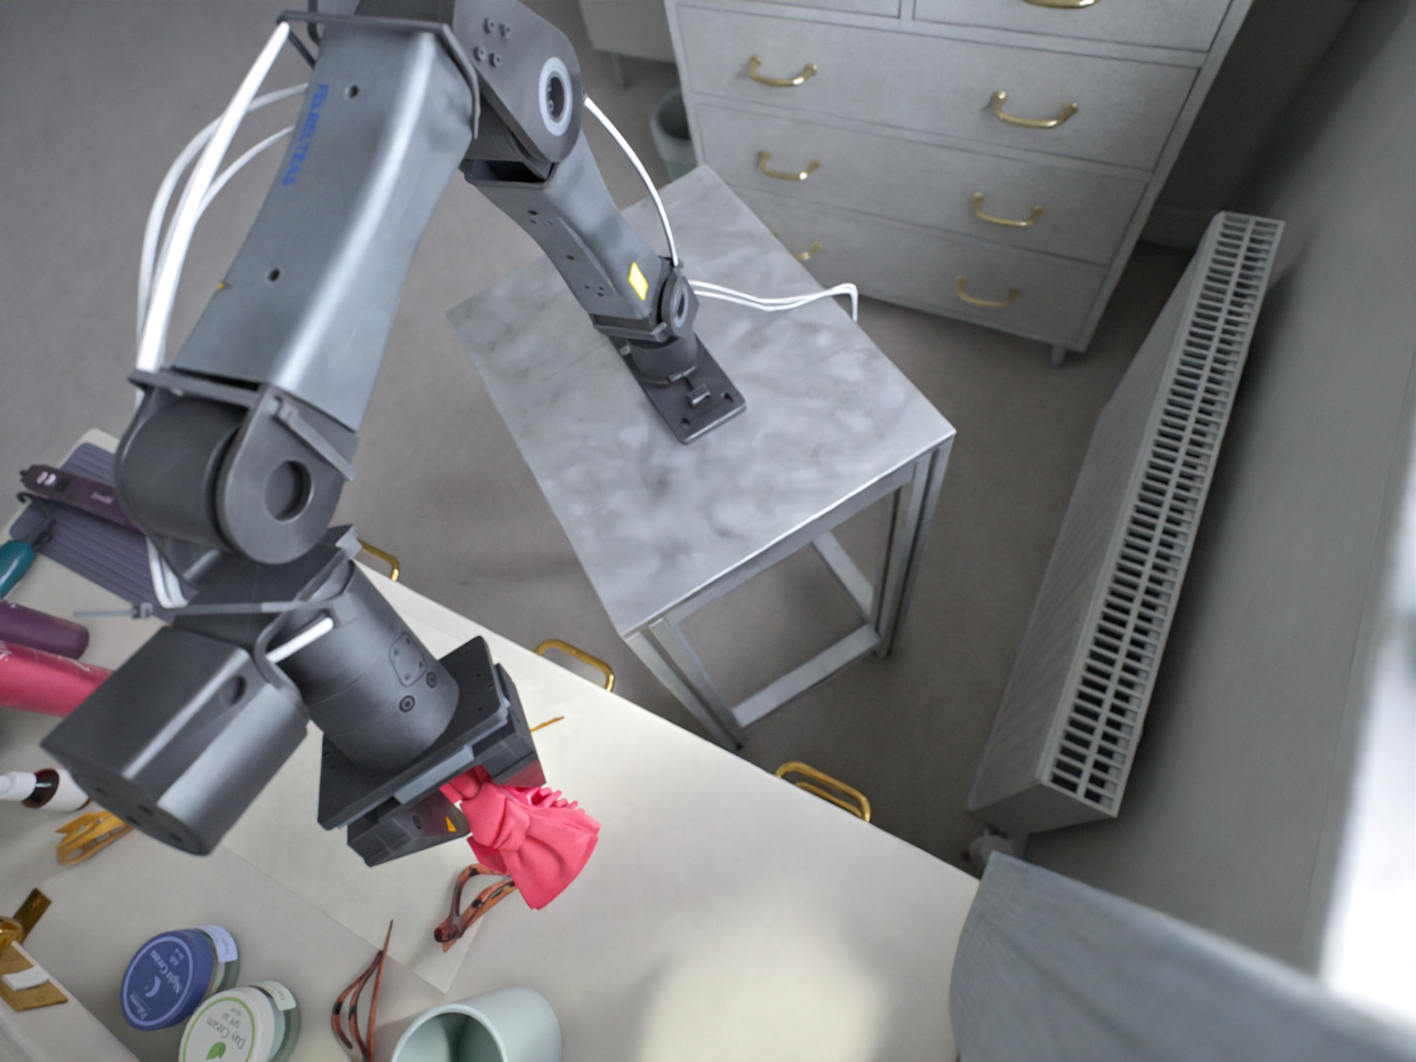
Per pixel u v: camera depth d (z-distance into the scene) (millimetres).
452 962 579
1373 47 961
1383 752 345
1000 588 1370
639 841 591
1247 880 491
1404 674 357
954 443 1509
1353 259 733
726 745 1247
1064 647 831
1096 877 772
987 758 1080
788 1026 521
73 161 2577
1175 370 844
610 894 579
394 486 1728
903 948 528
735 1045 522
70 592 806
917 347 1621
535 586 1551
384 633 356
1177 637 809
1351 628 484
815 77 1192
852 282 1569
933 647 1348
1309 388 712
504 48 352
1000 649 1325
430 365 1865
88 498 750
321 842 638
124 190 2447
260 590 317
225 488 267
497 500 1658
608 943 564
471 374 1826
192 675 286
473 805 458
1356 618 482
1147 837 680
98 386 2067
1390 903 323
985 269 1370
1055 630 922
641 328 644
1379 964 315
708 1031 529
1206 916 525
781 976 535
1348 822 339
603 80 2218
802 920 547
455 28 318
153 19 2900
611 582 680
